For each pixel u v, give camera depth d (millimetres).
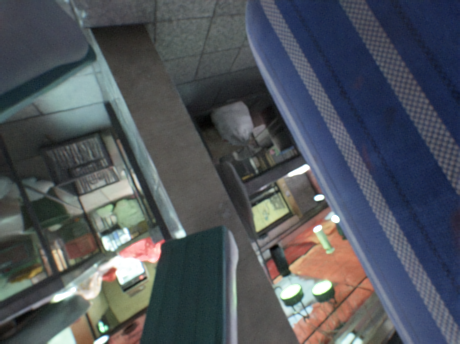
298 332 3008
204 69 1731
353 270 3687
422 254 82
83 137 1768
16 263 3782
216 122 2548
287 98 109
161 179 943
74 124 1585
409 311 90
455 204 77
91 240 4250
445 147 77
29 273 4675
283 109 118
